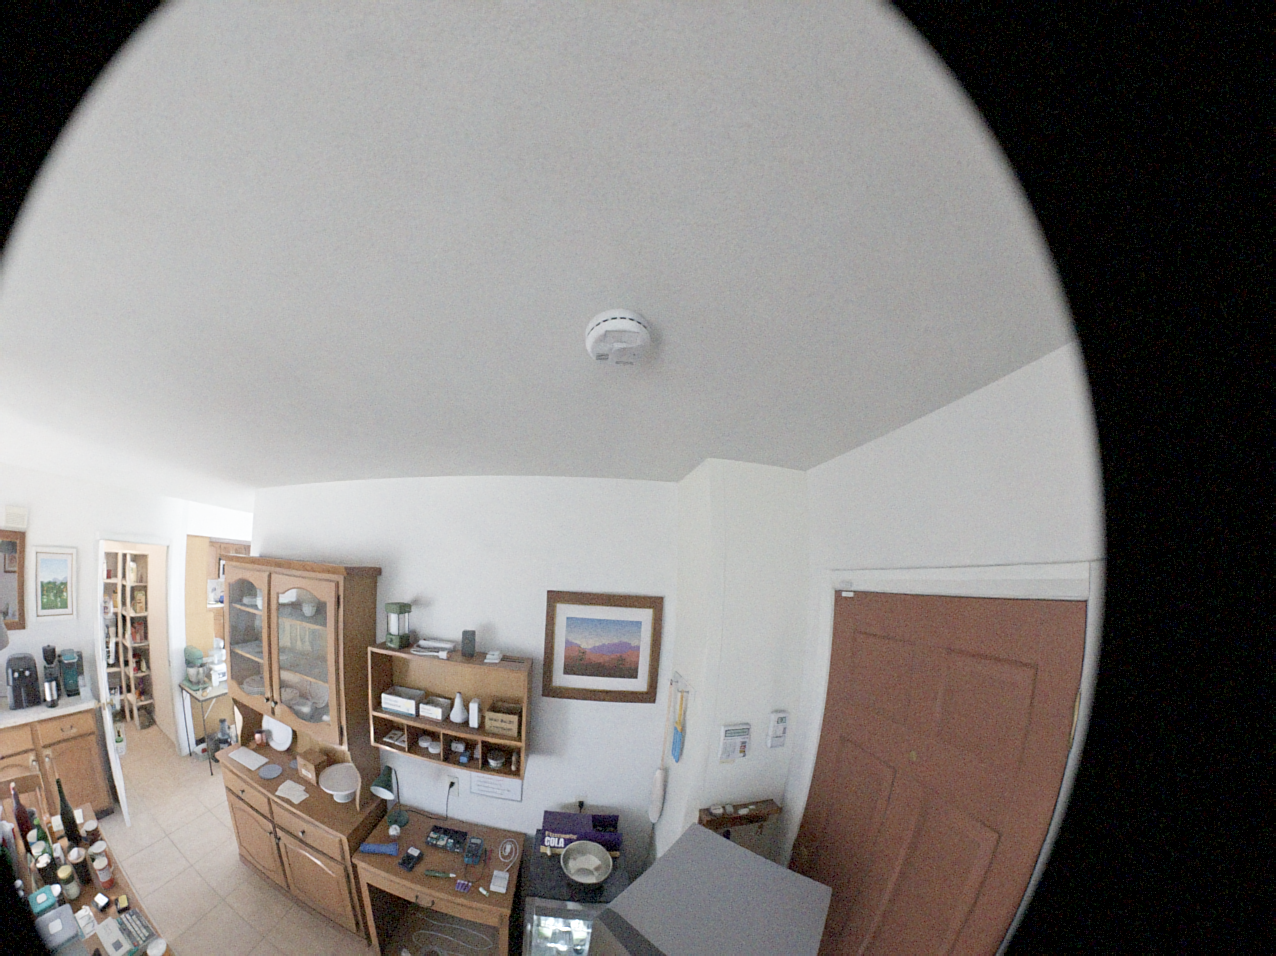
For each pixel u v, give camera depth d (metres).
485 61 0.151
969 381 0.252
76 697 0.842
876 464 0.642
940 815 0.274
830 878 0.576
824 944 0.474
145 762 1.571
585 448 1.166
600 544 1.515
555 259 0.398
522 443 1.160
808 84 0.094
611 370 0.671
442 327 0.555
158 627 2.139
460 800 1.556
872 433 0.615
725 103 0.150
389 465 1.458
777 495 1.045
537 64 0.155
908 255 0.172
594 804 1.453
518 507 1.581
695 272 0.373
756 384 0.603
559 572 1.538
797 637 1.005
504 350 0.630
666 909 0.582
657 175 0.249
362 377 0.708
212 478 1.523
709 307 0.432
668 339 0.537
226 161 0.161
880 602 0.628
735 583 1.061
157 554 2.180
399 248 0.368
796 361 0.484
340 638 1.363
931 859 0.252
